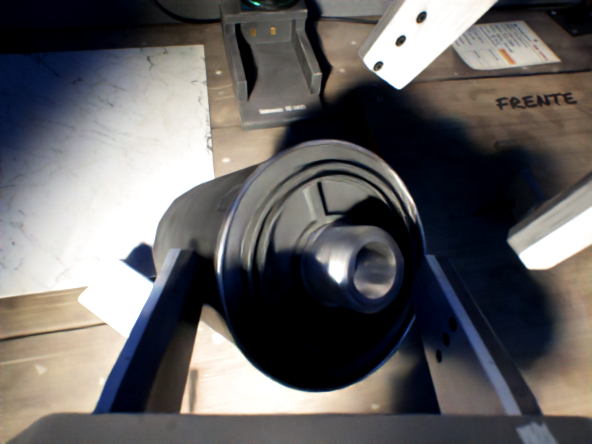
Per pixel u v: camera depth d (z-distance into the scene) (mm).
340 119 467
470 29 589
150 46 517
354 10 593
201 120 447
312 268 112
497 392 80
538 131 453
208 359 311
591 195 73
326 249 108
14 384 292
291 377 114
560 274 354
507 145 427
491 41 576
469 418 63
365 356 124
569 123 465
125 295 304
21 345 307
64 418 60
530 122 461
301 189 112
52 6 512
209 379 304
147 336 89
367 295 110
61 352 307
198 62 502
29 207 371
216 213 118
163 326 92
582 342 321
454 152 426
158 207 381
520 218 369
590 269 359
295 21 474
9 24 522
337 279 101
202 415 62
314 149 118
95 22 540
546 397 296
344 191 125
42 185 385
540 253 79
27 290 328
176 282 106
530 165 424
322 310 119
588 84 508
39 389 292
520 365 308
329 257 105
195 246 127
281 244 114
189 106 458
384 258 114
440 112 459
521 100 481
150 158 413
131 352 84
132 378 79
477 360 88
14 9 507
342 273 101
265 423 61
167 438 59
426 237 365
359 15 602
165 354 88
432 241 363
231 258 104
